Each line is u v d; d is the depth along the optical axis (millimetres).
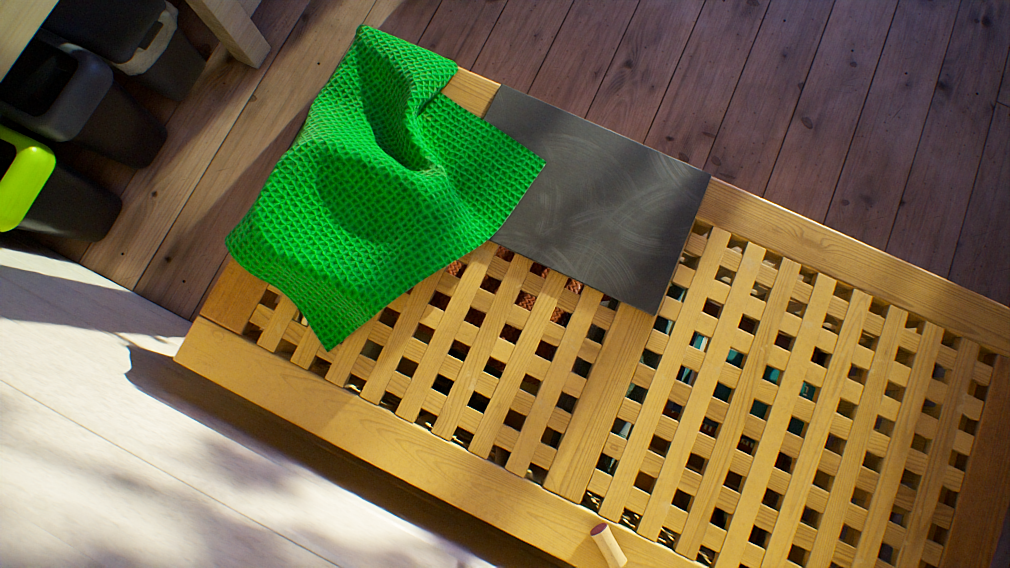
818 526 585
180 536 364
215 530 393
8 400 431
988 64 1257
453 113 684
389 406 856
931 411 723
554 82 1245
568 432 605
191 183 1193
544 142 672
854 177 1196
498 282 903
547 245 644
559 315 890
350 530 501
